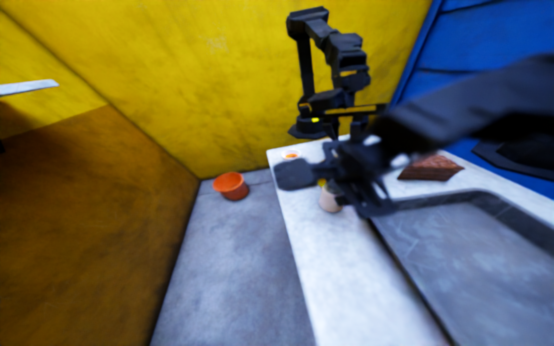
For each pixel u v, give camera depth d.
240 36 0.801
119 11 0.675
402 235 0.280
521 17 0.597
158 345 0.732
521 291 0.203
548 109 0.088
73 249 0.602
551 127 0.095
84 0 0.638
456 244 0.256
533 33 0.584
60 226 0.589
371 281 0.238
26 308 0.467
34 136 0.600
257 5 0.723
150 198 1.012
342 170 0.171
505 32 0.643
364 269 0.251
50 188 0.596
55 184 0.612
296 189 0.183
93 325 0.587
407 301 0.214
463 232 0.269
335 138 0.362
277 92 1.060
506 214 0.263
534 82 0.099
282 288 0.833
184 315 0.807
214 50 0.830
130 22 0.705
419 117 0.106
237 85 0.986
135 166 0.982
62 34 0.703
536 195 0.303
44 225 0.552
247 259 0.981
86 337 0.561
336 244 0.288
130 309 0.714
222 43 0.812
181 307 0.836
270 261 0.950
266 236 1.084
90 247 0.651
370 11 0.800
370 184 0.196
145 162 1.067
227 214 1.293
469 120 0.098
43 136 0.624
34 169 0.573
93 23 0.691
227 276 0.921
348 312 0.215
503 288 0.208
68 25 0.685
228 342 0.705
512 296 0.201
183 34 0.763
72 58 0.771
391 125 0.119
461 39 0.775
